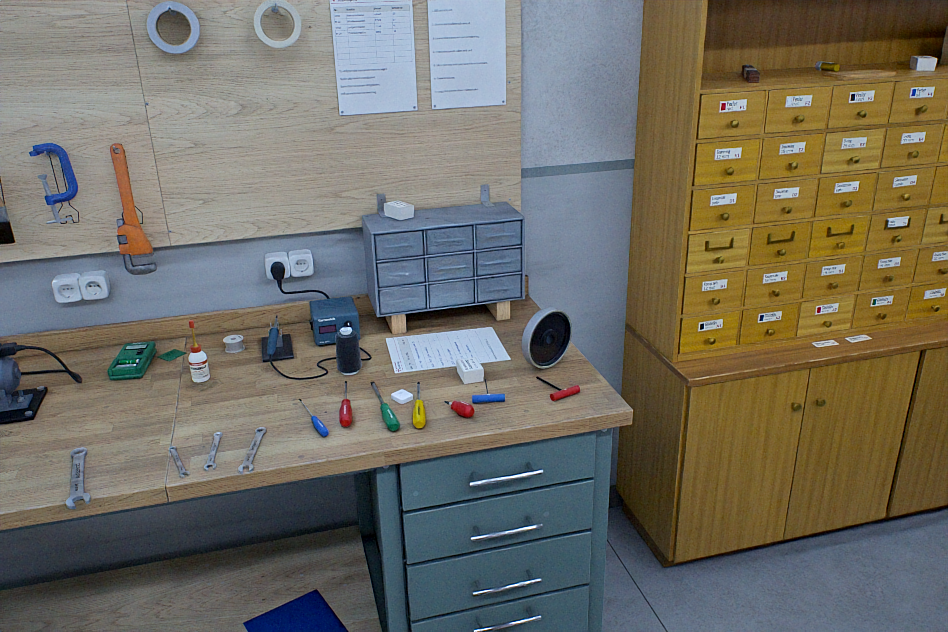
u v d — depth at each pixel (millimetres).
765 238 2274
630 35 2283
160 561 2441
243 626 2189
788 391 2383
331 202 2206
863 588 2528
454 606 1919
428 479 1761
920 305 2521
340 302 2201
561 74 2274
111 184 2042
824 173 2249
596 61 2286
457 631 1952
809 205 2271
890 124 2240
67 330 2139
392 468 1750
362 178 2203
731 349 2394
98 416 1835
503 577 1925
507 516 1858
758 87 2092
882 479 2634
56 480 1604
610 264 2548
